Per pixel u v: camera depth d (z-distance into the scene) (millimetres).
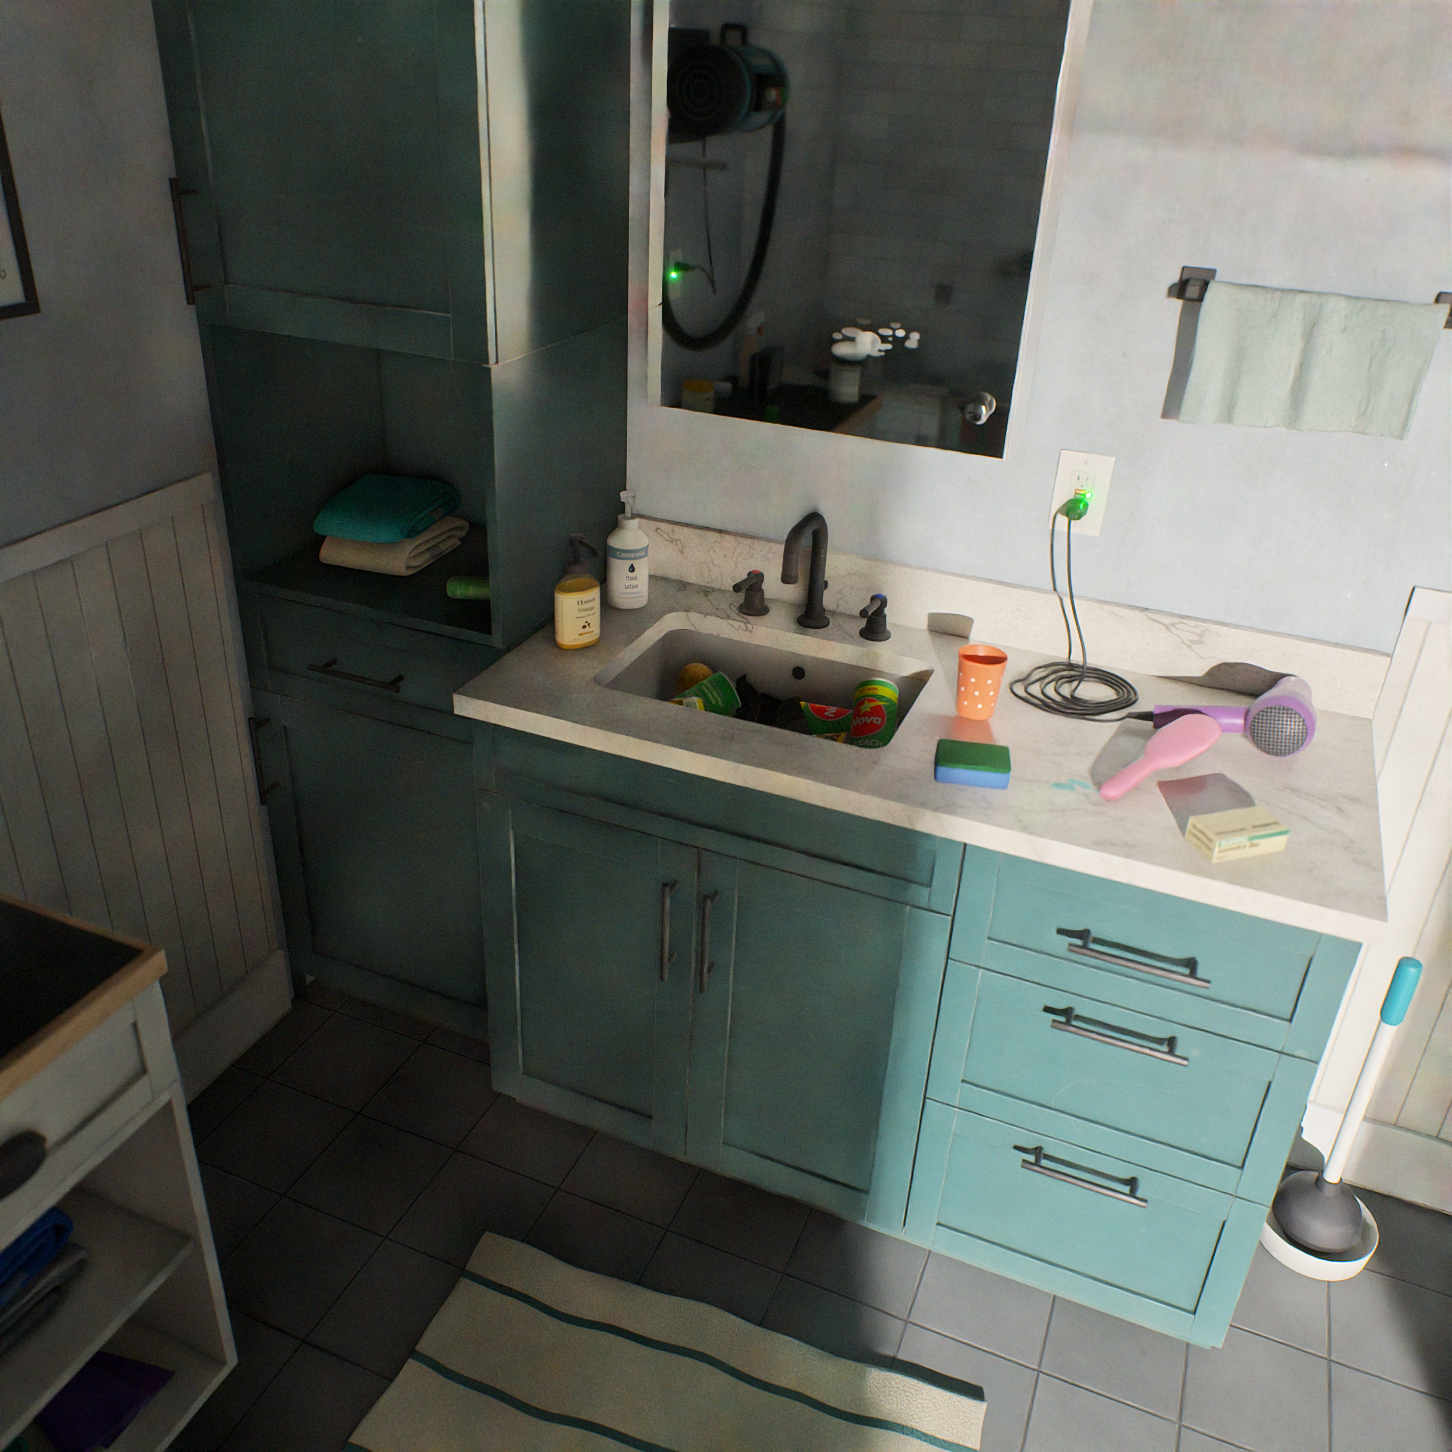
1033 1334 1937
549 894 1954
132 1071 1440
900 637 2059
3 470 1667
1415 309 1590
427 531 2164
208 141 1760
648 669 2074
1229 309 1669
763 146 1743
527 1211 2095
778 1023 1885
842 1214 2106
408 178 1669
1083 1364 1897
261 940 2383
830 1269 2023
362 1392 1807
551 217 1793
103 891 1987
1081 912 1610
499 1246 2020
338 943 2382
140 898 2066
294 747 2205
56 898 1903
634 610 2105
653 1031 1993
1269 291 1645
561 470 1981
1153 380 1815
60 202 1659
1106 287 1787
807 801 1662
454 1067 2375
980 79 1607
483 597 2027
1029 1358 1901
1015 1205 1858
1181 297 1747
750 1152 2018
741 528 2163
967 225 1686
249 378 1989
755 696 2085
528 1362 1852
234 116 1730
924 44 1615
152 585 1944
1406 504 1758
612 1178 2163
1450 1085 2093
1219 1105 1652
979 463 1961
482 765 1884
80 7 1625
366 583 2082
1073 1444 1787
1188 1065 1645
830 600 2132
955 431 1807
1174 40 1634
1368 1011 2093
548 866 1930
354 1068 2361
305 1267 1982
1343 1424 1832
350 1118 2254
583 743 1765
